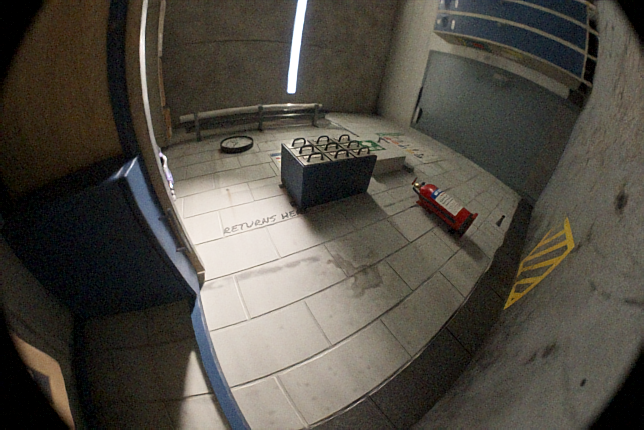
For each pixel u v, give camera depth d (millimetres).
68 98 116
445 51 1922
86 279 217
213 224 851
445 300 686
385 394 390
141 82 233
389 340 550
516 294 583
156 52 861
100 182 195
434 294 711
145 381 240
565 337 132
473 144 2058
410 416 316
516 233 1130
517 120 1465
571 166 701
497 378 240
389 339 553
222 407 253
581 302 148
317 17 1875
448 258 884
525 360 205
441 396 359
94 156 228
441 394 366
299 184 963
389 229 1010
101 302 269
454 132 2248
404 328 588
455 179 1681
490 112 1733
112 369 194
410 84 2604
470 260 881
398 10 2179
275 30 1773
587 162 429
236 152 1454
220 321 516
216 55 1625
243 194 1066
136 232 285
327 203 1111
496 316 599
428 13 1823
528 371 163
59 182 154
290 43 1975
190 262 554
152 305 404
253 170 1281
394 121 3098
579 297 166
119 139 236
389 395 387
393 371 456
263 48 1859
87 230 197
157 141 1291
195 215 874
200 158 1325
